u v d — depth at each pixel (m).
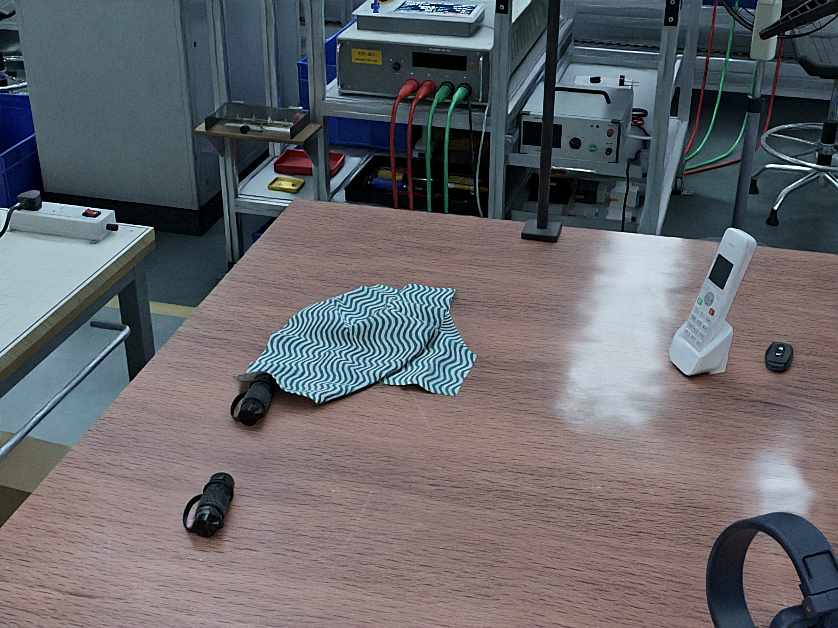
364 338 1.631
